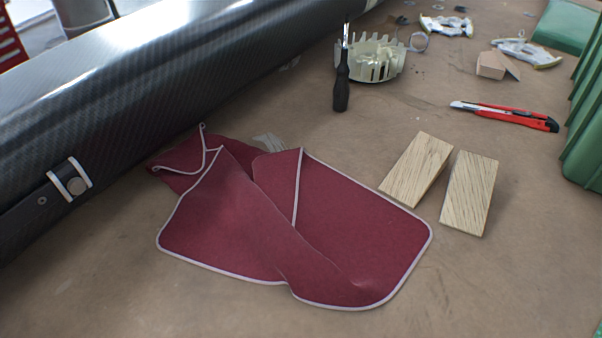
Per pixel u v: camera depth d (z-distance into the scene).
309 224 0.370
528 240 0.350
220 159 0.436
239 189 0.382
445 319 0.293
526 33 0.772
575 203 0.385
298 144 0.472
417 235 0.357
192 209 0.380
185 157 0.449
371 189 0.406
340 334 0.287
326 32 0.645
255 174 0.410
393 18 0.817
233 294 0.315
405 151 0.424
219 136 0.470
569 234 0.352
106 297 0.310
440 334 0.283
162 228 0.369
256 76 0.520
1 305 0.296
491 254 0.339
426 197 0.398
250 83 0.519
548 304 0.296
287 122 0.510
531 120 0.493
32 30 3.451
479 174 0.388
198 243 0.355
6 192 0.272
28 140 0.283
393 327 0.290
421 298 0.308
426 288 0.315
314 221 0.373
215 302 0.309
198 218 0.373
